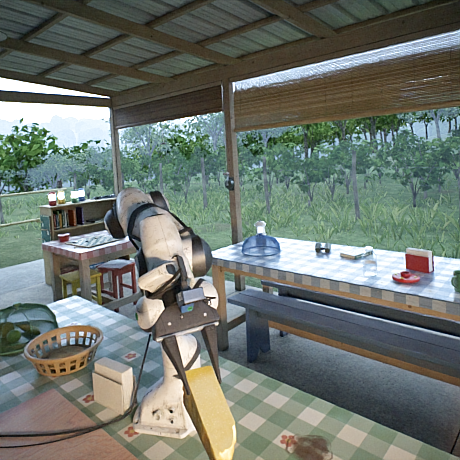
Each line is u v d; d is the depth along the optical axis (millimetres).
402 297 2009
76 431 1112
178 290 771
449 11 2756
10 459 1027
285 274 2503
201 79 4505
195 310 766
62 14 3246
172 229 851
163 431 1081
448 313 1861
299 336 2908
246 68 4042
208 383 699
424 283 2115
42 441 1087
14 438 1106
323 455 972
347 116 3328
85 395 1290
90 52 4228
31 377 1423
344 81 3352
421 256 2297
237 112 4196
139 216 1064
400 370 2605
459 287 1951
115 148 5868
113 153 5894
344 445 1000
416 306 2030
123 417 1156
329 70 3455
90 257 3440
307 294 2981
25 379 1412
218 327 3027
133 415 1173
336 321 2415
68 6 2943
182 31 3725
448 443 1950
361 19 3445
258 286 4428
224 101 4278
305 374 2629
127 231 1071
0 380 1417
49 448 1058
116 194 5915
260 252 3000
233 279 4734
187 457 994
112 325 1830
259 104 3988
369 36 3153
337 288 2255
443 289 2011
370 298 2198
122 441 1067
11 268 5955
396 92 3061
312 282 2369
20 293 4732
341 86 3369
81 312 2017
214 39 3841
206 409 649
